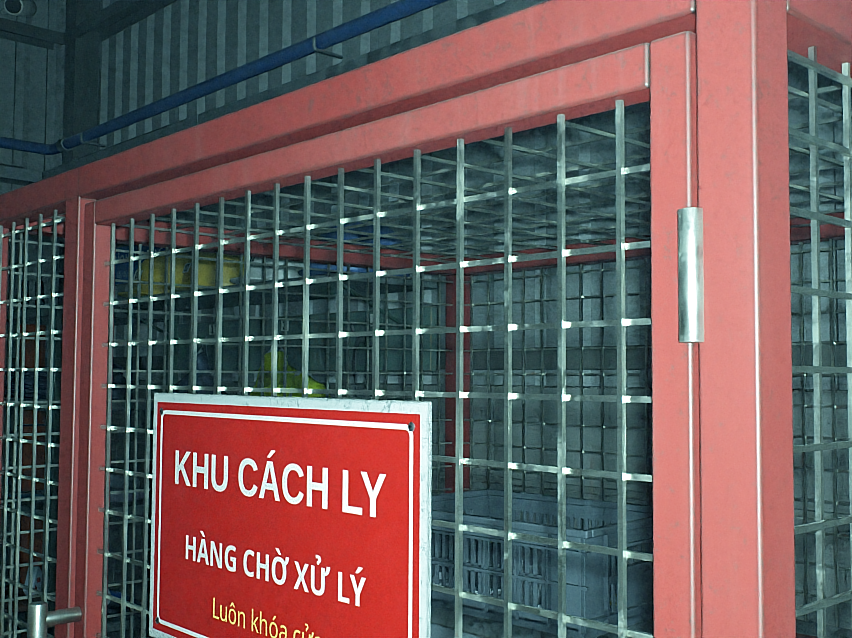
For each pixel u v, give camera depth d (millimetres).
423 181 1223
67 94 3907
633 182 2046
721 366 578
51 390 1330
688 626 591
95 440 1212
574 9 670
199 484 1002
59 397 2895
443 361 2274
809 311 1604
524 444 2037
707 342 585
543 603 1482
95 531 1207
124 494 1154
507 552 714
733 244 576
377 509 798
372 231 2223
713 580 576
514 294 2262
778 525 568
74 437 1233
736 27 580
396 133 807
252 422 936
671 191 613
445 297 2428
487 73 730
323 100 876
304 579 865
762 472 559
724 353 577
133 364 3396
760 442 559
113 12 3628
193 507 1008
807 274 1759
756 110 570
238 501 948
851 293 689
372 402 809
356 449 820
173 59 3491
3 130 3882
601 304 1905
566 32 675
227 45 3226
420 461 763
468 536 1576
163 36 3557
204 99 3362
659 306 616
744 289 569
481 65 733
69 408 1240
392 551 782
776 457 570
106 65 3928
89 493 1204
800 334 1759
